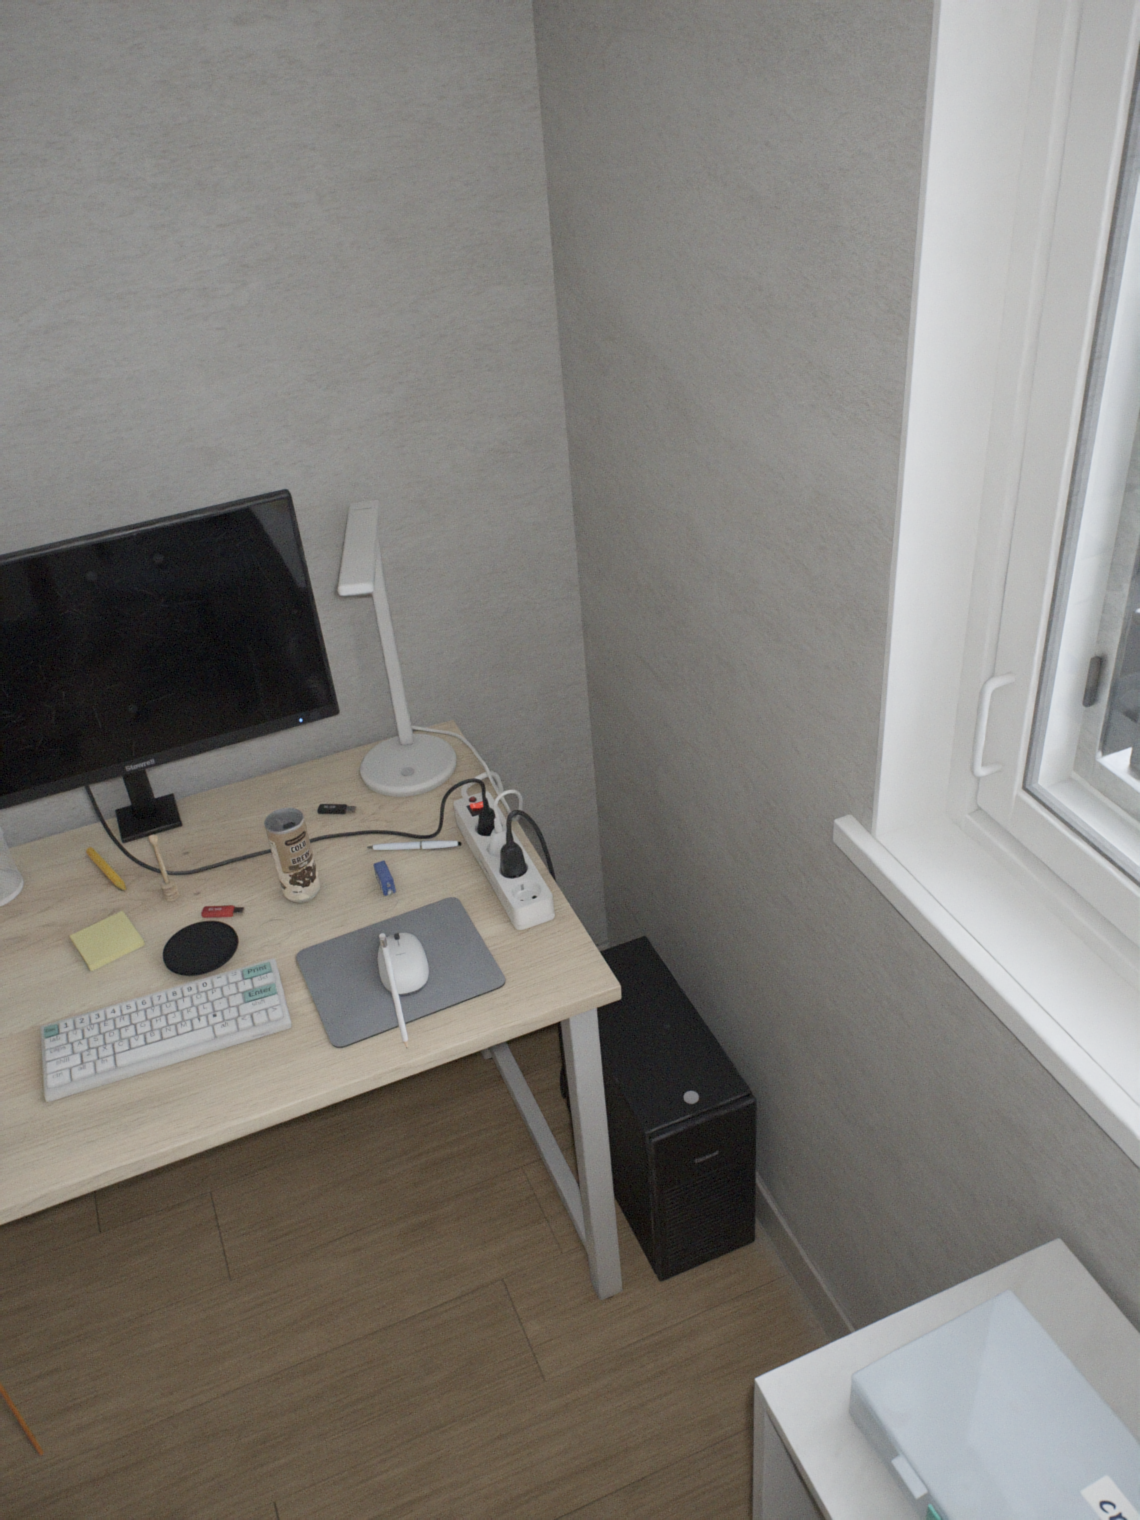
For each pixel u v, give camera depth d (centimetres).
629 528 187.6
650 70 142.8
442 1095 246.3
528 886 177.5
